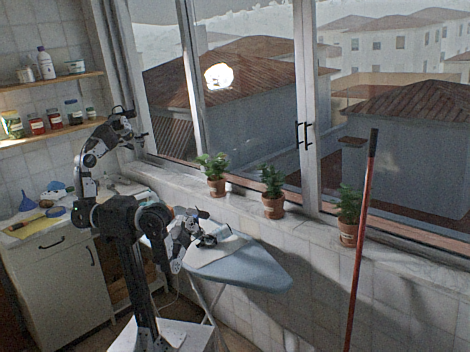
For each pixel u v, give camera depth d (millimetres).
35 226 2175
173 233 1602
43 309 2250
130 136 1691
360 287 1556
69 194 2574
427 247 1366
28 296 2176
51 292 2262
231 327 2471
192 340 1797
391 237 1461
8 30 2255
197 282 2610
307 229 1646
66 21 2457
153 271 2853
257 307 2167
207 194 2103
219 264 1672
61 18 2434
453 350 1340
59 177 2627
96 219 1480
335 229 1621
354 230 1438
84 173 1501
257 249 1749
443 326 1337
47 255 2201
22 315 2595
